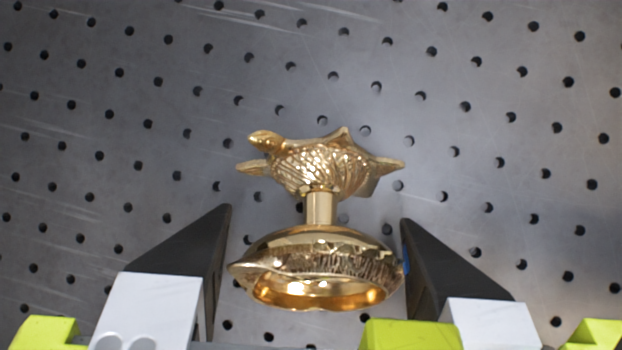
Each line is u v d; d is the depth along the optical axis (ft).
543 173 0.904
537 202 0.871
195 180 0.939
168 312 0.405
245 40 0.930
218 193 0.934
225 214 0.612
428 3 0.893
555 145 0.868
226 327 0.943
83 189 0.963
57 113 0.970
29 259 0.975
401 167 0.728
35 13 0.976
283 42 0.922
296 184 0.706
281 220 0.920
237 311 0.929
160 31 0.948
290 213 0.919
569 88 0.866
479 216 0.882
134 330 0.389
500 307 0.448
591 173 0.861
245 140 0.929
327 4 0.913
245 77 0.929
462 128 0.886
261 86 0.926
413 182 0.895
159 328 0.393
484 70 0.882
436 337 0.376
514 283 0.875
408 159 0.896
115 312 0.400
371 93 0.904
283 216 0.920
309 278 0.738
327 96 0.912
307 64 0.917
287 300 0.726
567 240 0.865
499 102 0.879
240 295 0.928
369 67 0.904
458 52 0.887
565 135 0.866
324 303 0.736
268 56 0.925
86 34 0.964
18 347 0.406
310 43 0.916
